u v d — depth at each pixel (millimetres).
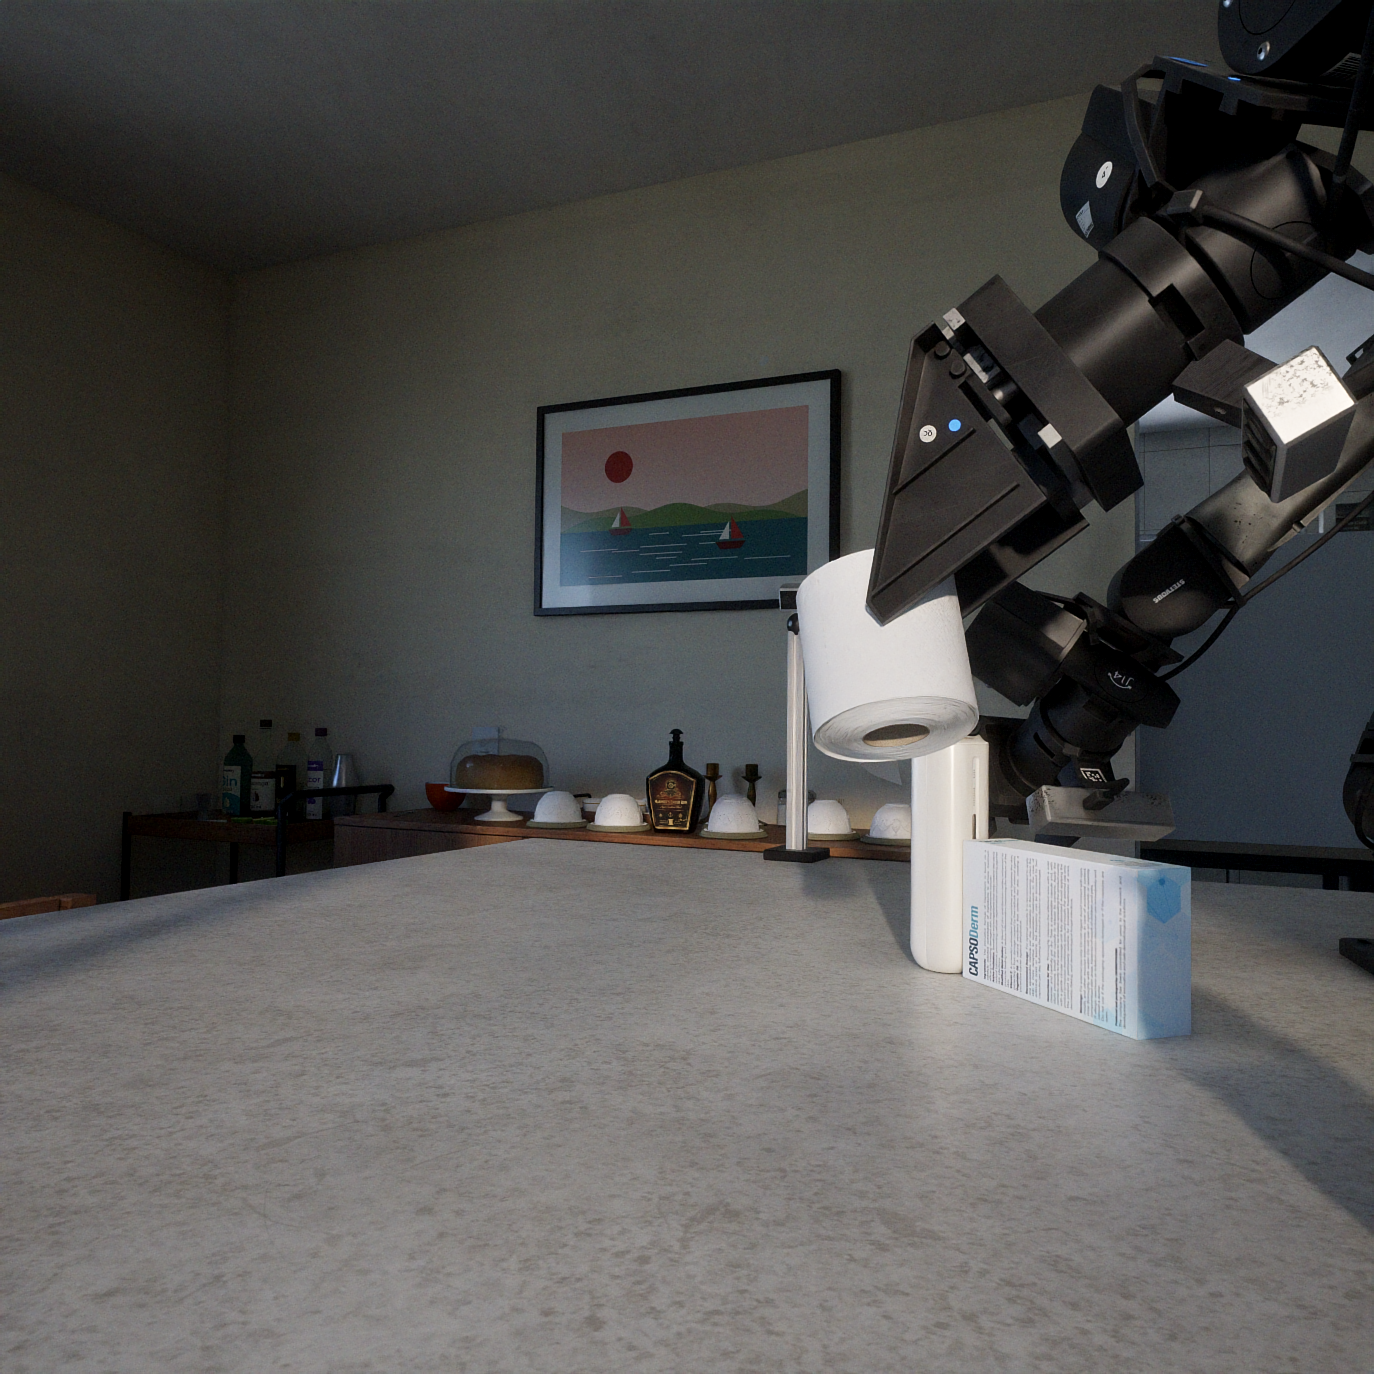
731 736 2833
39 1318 300
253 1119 449
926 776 734
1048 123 2558
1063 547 2511
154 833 3083
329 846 3372
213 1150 417
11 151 2848
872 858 2239
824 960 763
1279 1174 406
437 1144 425
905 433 424
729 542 2836
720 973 720
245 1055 534
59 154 2860
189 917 897
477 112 2639
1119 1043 572
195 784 3495
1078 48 2362
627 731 2959
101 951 765
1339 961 780
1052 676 743
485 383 3191
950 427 421
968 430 414
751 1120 455
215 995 648
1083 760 763
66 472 3114
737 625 2837
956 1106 474
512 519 3136
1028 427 427
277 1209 368
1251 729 3196
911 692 419
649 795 2519
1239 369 403
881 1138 437
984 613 746
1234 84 378
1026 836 2522
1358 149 2295
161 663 3387
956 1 2213
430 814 2938
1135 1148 430
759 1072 517
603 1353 286
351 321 3409
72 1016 599
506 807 2829
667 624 2921
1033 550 474
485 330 3198
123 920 881
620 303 3014
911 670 423
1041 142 2563
